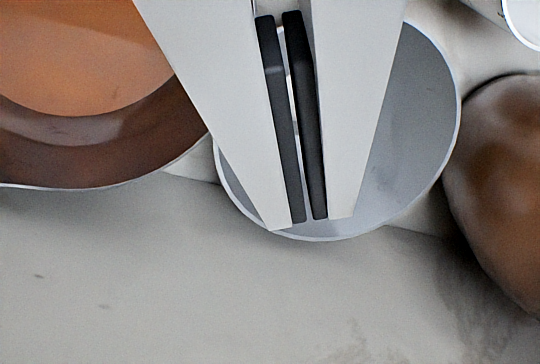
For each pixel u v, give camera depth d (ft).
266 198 0.294
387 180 1.393
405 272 1.474
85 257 1.101
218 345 1.039
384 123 1.389
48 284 1.007
